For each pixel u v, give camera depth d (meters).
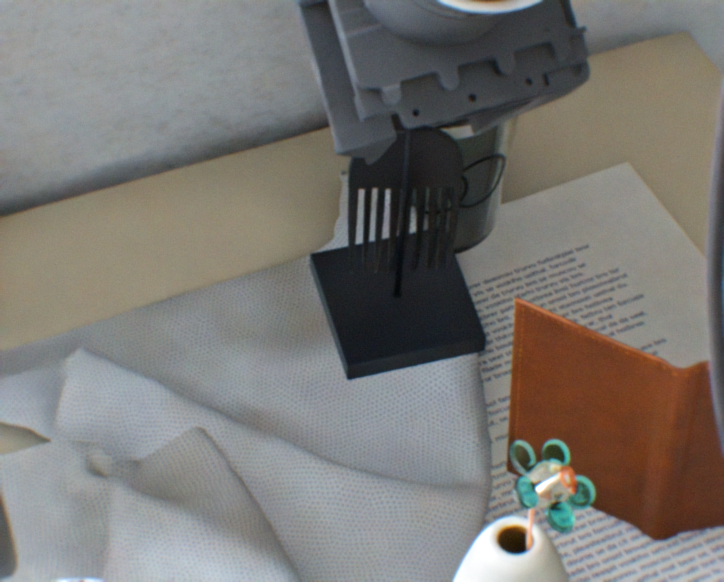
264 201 1.030
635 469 0.864
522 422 0.881
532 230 1.013
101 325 0.973
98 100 1.027
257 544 0.857
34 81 1.004
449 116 0.714
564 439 0.874
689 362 0.954
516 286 0.988
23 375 0.944
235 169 1.046
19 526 0.894
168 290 0.990
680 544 0.886
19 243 1.012
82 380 0.935
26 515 0.898
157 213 1.025
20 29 0.981
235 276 0.996
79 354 0.947
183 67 1.033
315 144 1.057
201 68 1.037
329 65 0.727
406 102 0.712
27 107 1.014
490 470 0.908
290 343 0.959
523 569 0.732
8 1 0.967
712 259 0.500
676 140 1.056
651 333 0.967
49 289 0.991
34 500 0.900
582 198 1.027
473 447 0.912
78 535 0.886
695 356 0.957
